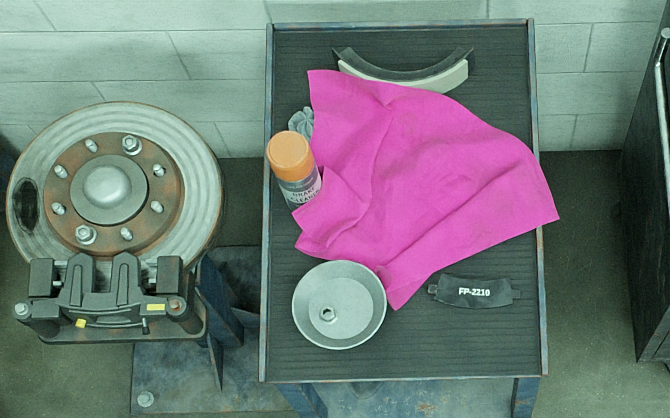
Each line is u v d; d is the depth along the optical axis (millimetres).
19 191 1923
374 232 1942
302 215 1928
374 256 1932
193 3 2171
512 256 1942
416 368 1890
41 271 1859
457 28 2056
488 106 2015
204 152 1944
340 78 2003
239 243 2792
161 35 2281
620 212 2714
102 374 2706
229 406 2674
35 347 2724
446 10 2211
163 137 1951
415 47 2045
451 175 1957
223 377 2692
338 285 1915
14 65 2389
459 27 2050
